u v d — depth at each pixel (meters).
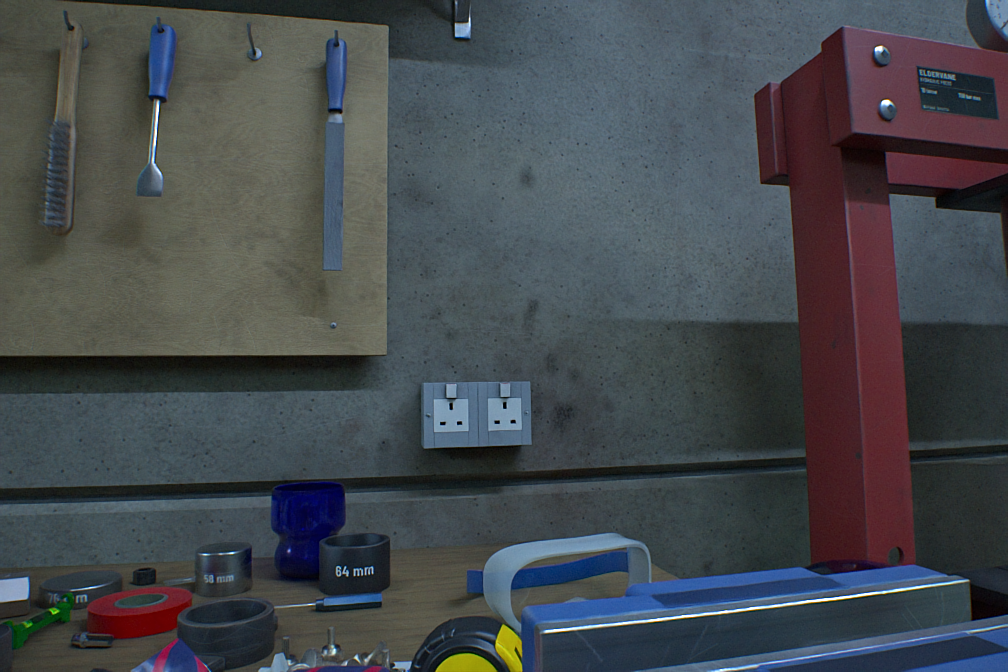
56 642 0.525
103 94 0.814
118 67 0.821
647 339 0.981
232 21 0.859
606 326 0.969
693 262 1.011
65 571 0.750
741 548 0.981
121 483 0.807
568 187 0.978
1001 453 1.122
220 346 0.816
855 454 0.657
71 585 0.625
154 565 0.783
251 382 0.853
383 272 0.870
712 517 0.976
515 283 0.945
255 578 0.727
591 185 0.986
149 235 0.810
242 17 0.862
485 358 0.925
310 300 0.845
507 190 0.957
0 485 0.776
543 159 0.974
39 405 0.794
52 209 0.759
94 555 0.791
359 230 0.868
